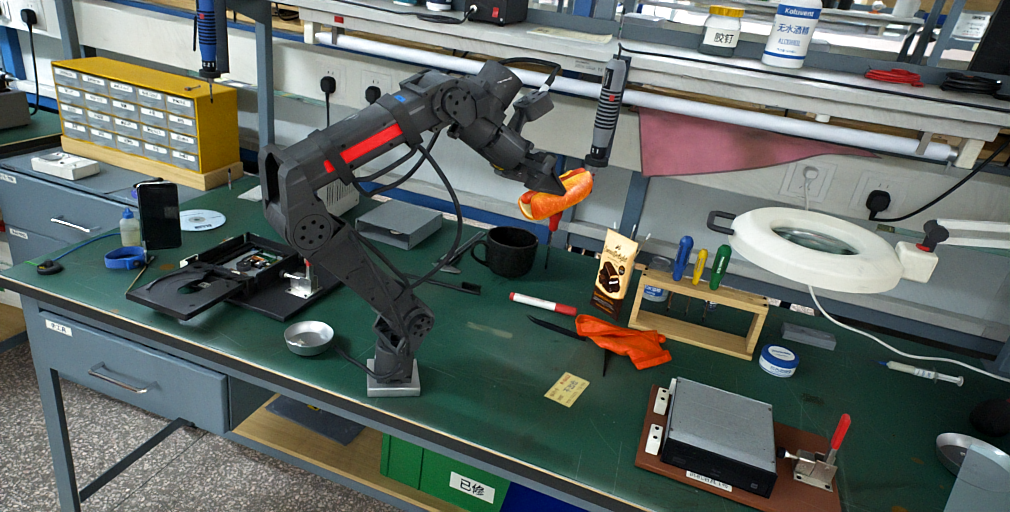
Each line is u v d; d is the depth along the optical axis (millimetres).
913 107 1033
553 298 1383
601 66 1206
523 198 1000
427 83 866
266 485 1798
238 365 1079
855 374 1260
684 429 962
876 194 1316
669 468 942
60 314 1238
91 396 2036
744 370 1223
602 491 908
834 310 1559
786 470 972
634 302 1299
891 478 1009
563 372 1145
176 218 1358
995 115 1003
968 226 885
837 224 1005
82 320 1222
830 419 1121
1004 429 1112
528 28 1343
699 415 996
